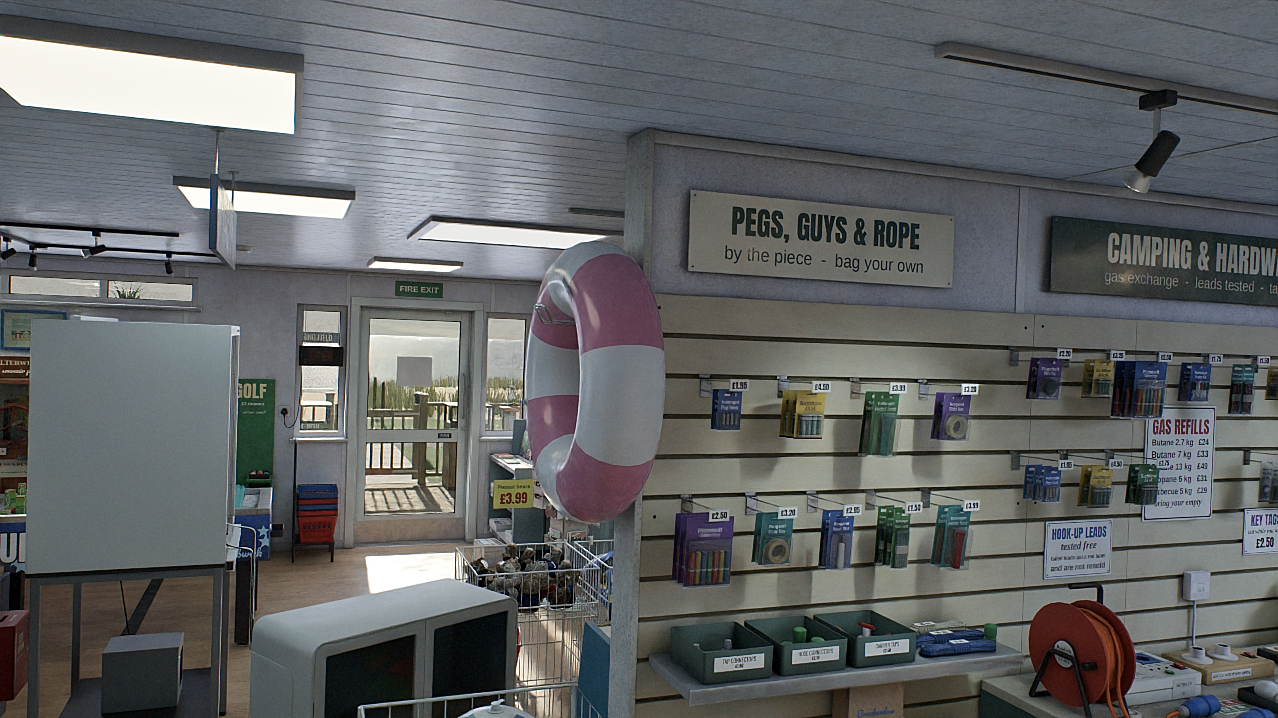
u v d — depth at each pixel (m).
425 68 1.811
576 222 4.086
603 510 2.096
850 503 2.479
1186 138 2.173
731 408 2.188
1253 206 3.011
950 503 2.598
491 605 3.308
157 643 3.932
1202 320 2.958
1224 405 2.977
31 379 3.349
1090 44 1.544
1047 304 2.729
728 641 2.255
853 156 2.463
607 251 2.123
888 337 2.509
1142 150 2.312
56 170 3.170
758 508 2.380
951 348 2.585
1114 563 2.825
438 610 3.180
